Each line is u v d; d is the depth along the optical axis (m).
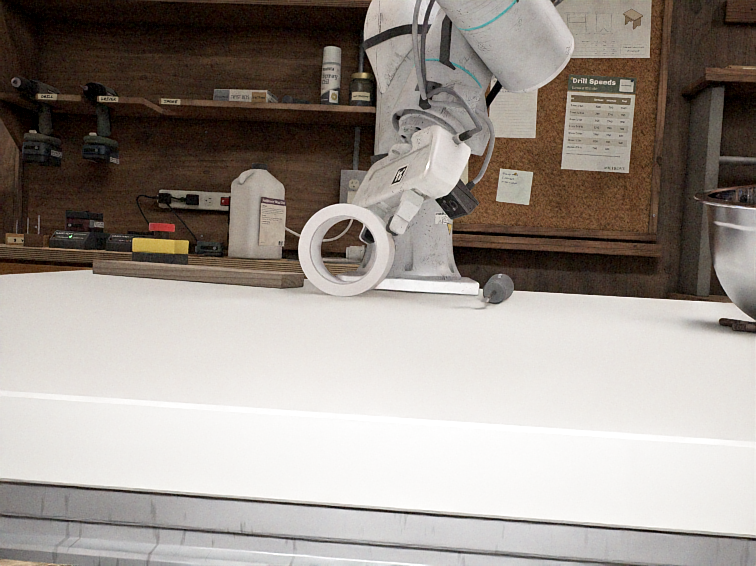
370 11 1.039
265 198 1.934
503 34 0.777
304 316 0.558
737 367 0.402
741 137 2.193
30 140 2.152
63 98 2.102
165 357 0.332
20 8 2.204
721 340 0.547
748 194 0.741
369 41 1.031
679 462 0.231
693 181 2.139
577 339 0.500
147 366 0.306
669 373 0.366
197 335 0.414
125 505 0.254
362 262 1.050
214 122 2.298
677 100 2.203
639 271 2.232
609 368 0.372
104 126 2.186
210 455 0.241
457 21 0.783
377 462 0.237
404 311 0.654
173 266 0.942
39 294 0.626
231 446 0.240
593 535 0.244
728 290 0.663
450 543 0.247
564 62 0.821
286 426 0.238
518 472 0.234
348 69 2.259
